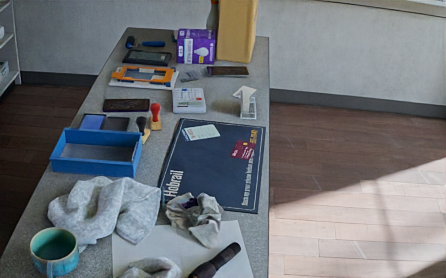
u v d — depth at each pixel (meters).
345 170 3.059
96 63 3.604
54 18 3.438
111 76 1.830
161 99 1.762
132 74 1.874
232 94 1.816
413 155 3.225
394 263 2.448
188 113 1.698
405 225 2.680
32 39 3.529
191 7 3.350
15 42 3.523
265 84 1.890
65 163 1.392
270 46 3.458
